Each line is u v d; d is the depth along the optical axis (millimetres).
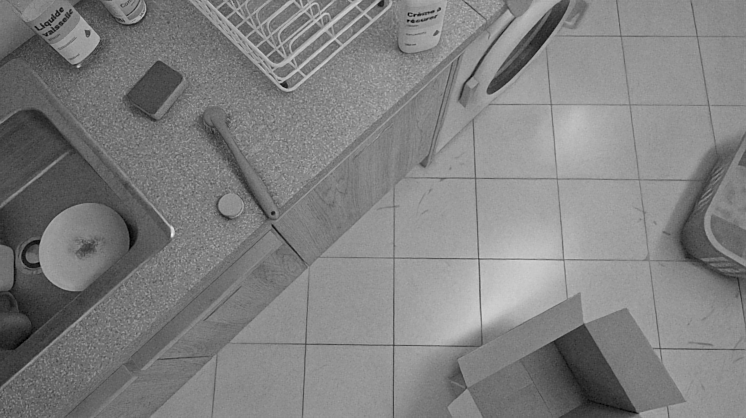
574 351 1590
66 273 1062
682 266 1795
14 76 997
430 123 1459
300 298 1785
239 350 1743
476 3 1027
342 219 1522
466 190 1877
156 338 1052
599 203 1857
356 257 1821
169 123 970
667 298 1767
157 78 958
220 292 1074
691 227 1732
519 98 1968
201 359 1499
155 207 926
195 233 914
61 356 863
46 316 1049
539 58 2010
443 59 996
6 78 996
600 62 2002
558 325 1378
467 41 1022
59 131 969
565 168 1893
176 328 1056
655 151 1905
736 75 1980
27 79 995
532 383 1699
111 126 970
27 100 984
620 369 1369
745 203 1842
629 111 1948
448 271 1802
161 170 946
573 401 1679
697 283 1779
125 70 1000
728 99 1955
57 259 1070
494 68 1389
